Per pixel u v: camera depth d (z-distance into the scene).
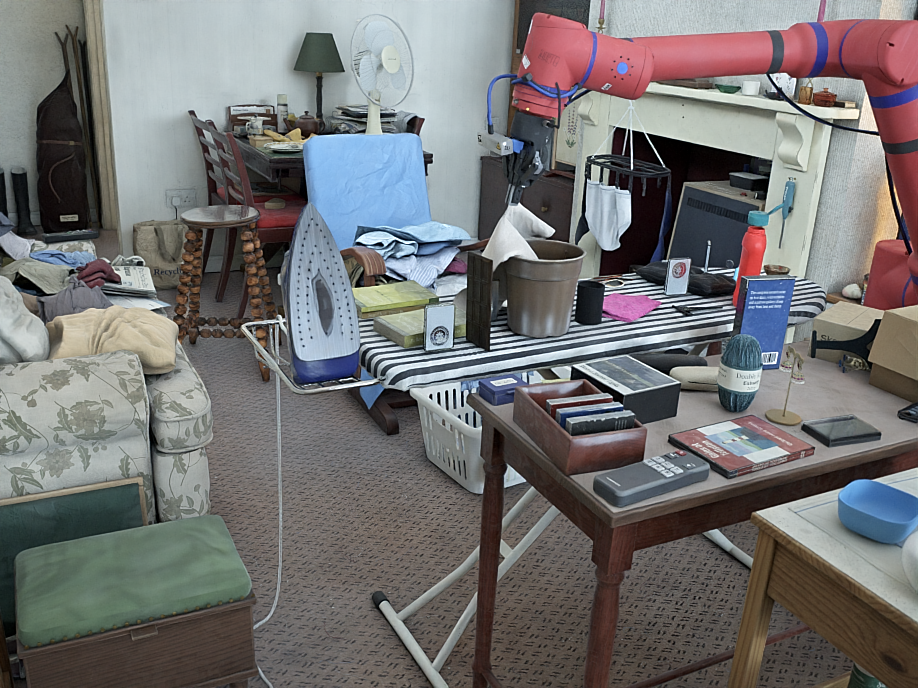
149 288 2.720
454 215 5.288
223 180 4.141
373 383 1.482
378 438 2.974
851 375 1.729
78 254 2.875
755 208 3.181
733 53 1.742
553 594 2.205
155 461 2.045
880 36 1.647
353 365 1.535
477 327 1.615
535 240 1.749
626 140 3.975
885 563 1.110
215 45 4.369
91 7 5.059
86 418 1.901
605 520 1.211
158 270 4.349
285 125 4.385
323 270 1.495
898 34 1.616
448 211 5.261
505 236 1.665
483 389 1.535
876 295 2.110
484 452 1.577
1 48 5.165
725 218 3.313
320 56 4.373
